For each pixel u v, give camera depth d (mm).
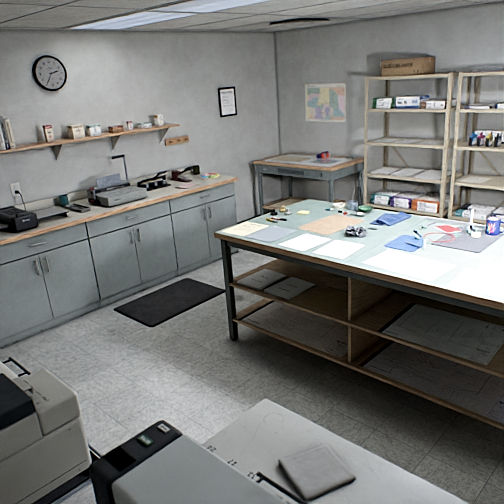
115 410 3156
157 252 4910
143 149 5304
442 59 5057
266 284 3603
